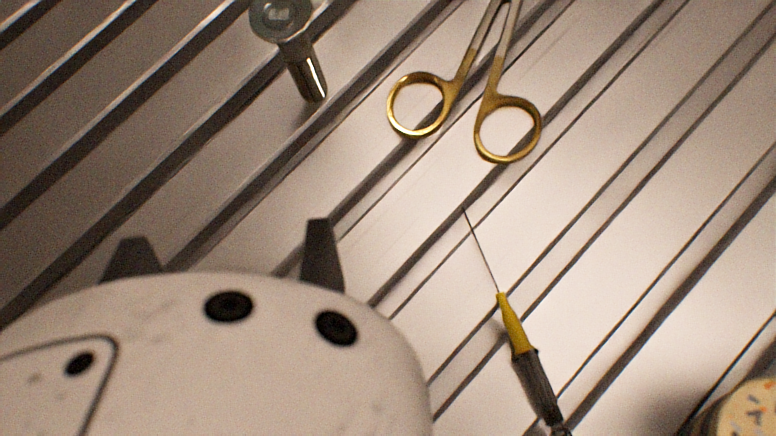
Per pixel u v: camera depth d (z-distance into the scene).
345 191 0.213
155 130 0.228
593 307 0.193
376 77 0.239
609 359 0.199
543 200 0.205
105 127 0.238
